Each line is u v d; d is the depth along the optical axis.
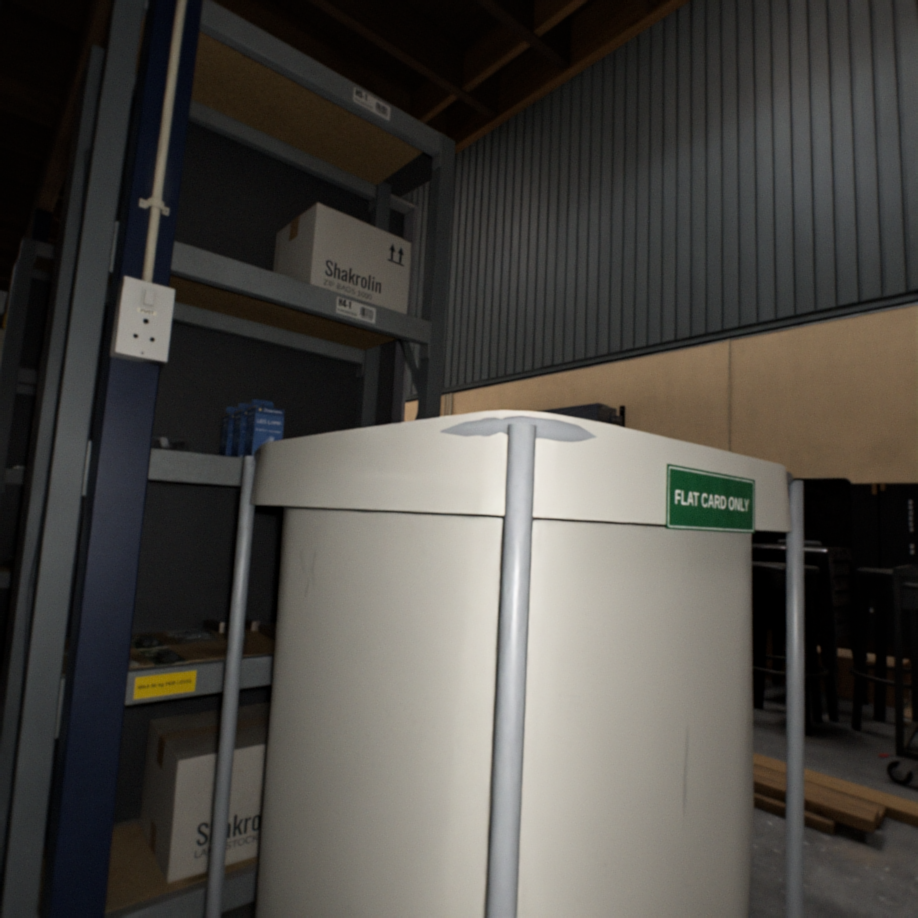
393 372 2.040
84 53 2.199
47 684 1.010
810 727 2.642
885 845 1.711
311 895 0.740
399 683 0.650
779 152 6.294
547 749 0.566
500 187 9.724
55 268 1.414
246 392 1.701
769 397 6.103
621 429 0.598
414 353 11.077
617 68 8.115
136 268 1.025
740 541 0.830
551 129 9.002
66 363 1.051
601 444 0.576
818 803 1.810
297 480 0.801
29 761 0.987
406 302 1.642
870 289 5.508
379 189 1.909
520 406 8.822
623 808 0.620
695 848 0.716
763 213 6.358
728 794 0.781
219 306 1.513
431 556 0.633
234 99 1.537
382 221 1.911
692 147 7.132
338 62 2.737
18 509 2.743
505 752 0.483
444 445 0.584
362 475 0.680
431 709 0.609
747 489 0.759
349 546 0.754
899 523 3.680
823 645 2.952
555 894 0.557
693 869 0.711
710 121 6.954
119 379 1.000
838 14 5.972
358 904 0.660
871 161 5.610
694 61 7.203
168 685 1.135
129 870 1.198
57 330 1.317
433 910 0.568
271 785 0.847
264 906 0.835
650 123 7.629
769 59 6.482
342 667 0.738
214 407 1.640
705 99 7.041
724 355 6.519
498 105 2.855
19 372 2.421
